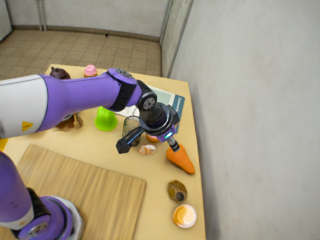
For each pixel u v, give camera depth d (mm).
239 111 493
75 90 181
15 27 2255
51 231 280
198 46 915
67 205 414
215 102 658
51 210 313
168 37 2026
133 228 451
